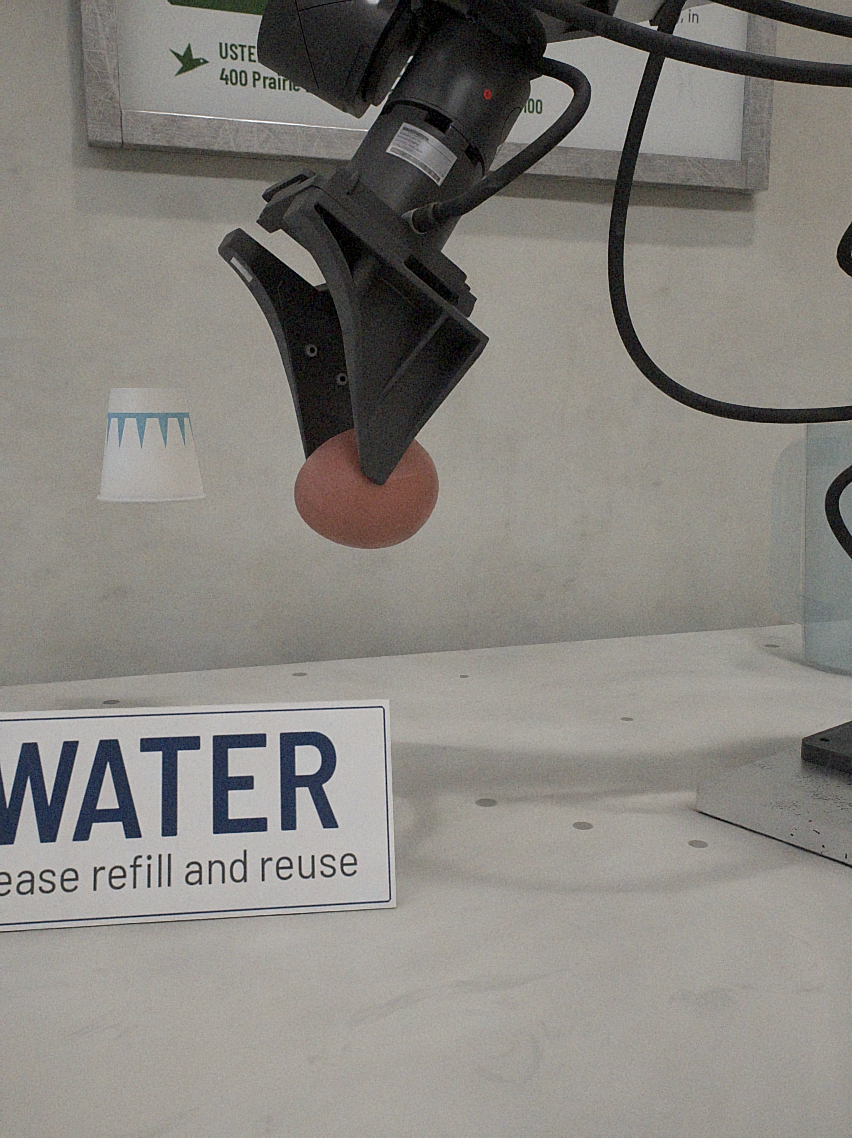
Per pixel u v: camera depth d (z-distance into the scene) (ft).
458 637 3.221
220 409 2.893
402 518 1.593
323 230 1.383
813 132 3.344
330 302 1.702
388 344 1.509
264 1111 1.074
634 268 3.220
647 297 3.249
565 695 2.596
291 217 1.400
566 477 3.255
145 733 1.507
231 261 1.654
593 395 3.241
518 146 2.972
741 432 3.428
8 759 1.479
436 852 1.689
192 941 1.412
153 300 2.795
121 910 1.458
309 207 1.367
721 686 2.679
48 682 2.859
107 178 2.716
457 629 3.216
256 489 2.957
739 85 3.199
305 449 1.695
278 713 1.534
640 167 3.099
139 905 1.462
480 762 2.112
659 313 3.270
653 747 2.204
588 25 1.299
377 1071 1.138
